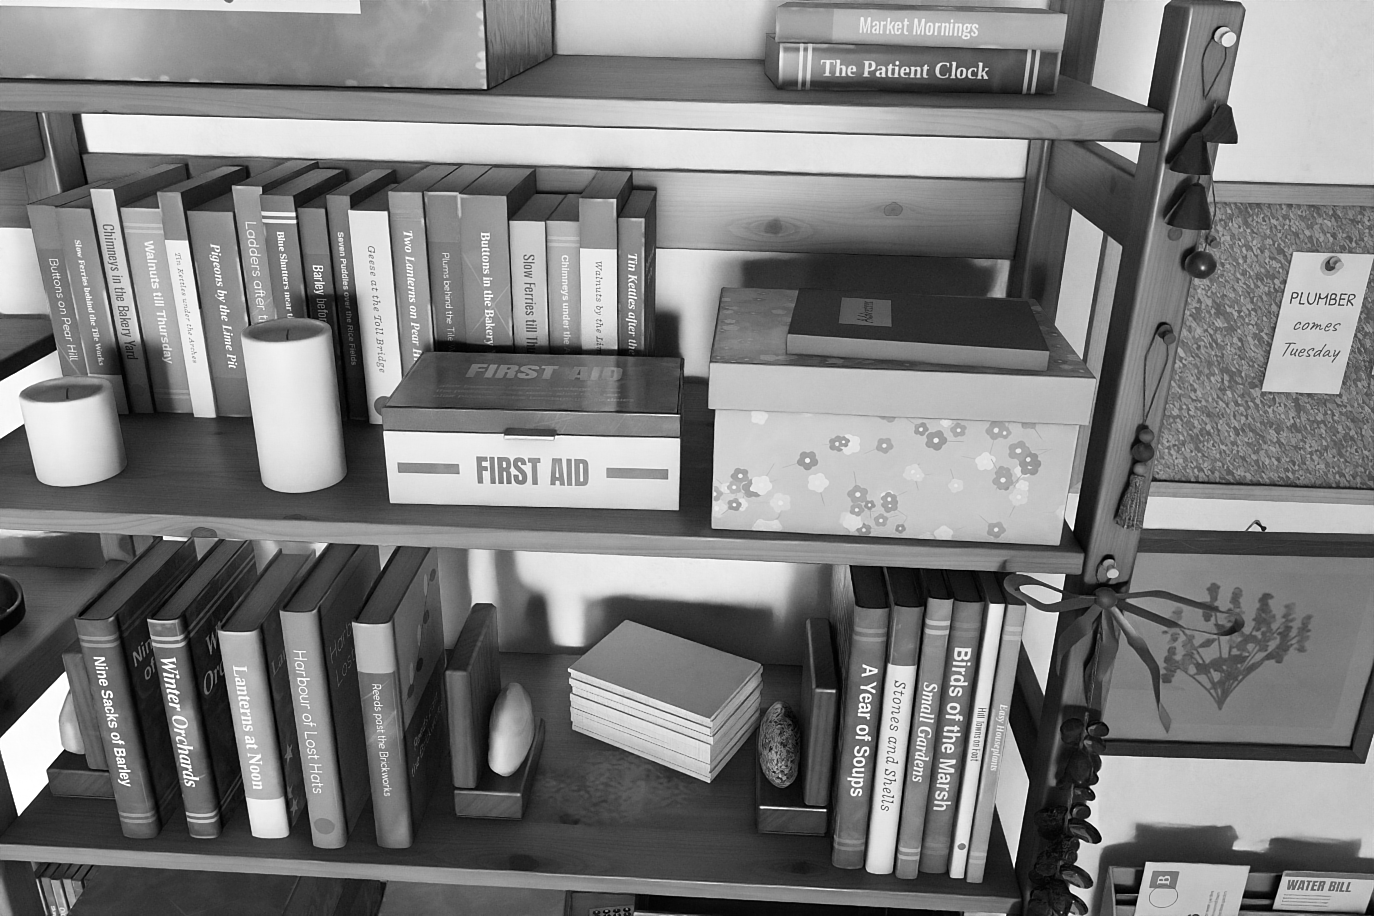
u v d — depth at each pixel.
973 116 0.666
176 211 0.900
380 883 1.310
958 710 0.860
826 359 0.754
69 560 1.211
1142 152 0.698
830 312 0.807
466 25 0.676
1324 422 1.069
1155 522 1.129
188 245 0.912
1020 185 0.992
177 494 0.832
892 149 0.999
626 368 0.879
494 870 0.918
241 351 0.949
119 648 0.874
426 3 0.671
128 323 0.944
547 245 0.905
